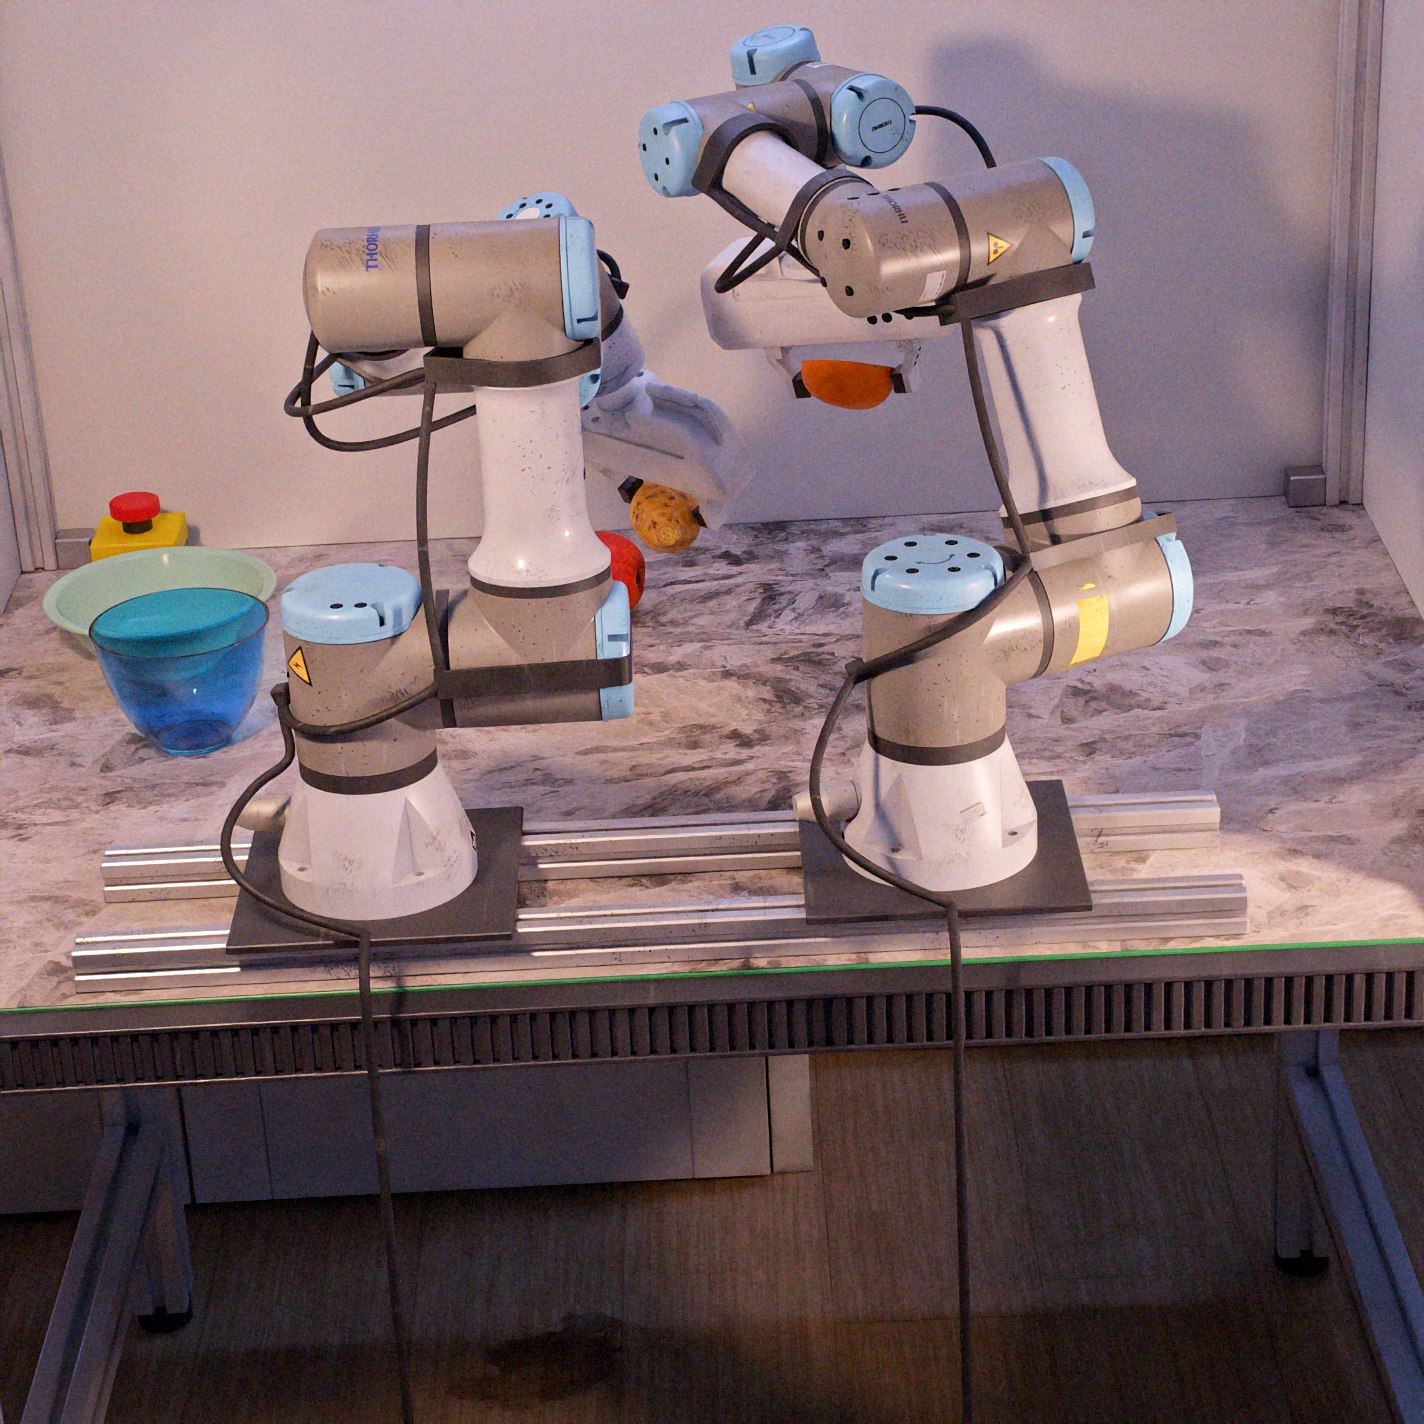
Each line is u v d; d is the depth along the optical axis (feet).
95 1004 7.052
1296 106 8.861
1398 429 8.700
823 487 9.290
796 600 8.821
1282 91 8.844
